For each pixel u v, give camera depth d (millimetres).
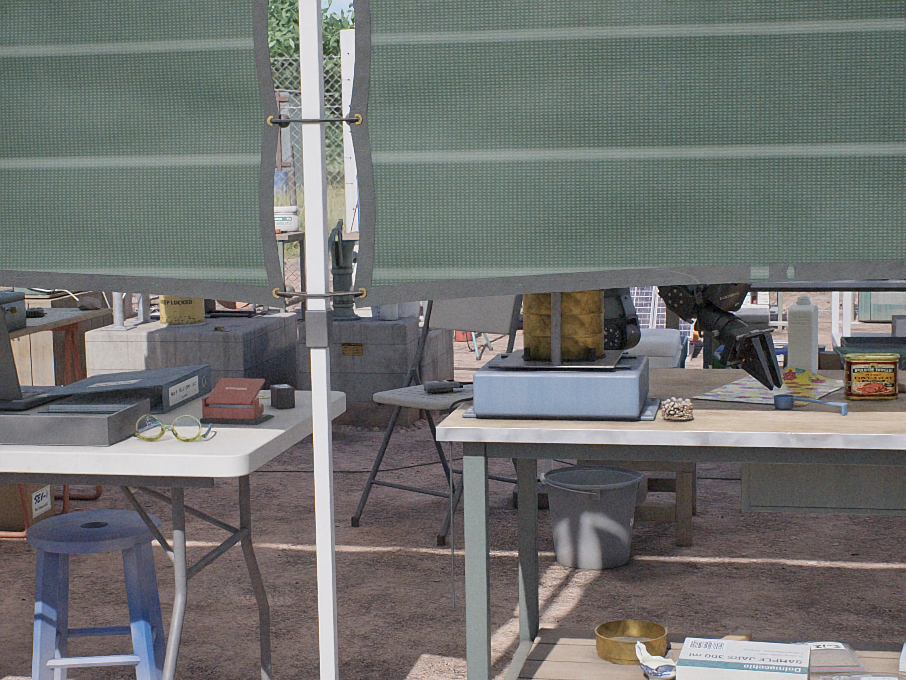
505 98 2567
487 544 2808
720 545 5002
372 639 4101
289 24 46147
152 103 2696
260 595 3545
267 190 2644
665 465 4977
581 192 2551
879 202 2480
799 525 5246
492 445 2772
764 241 2518
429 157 2597
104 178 2717
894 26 2450
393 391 5328
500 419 2801
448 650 4000
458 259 2608
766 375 2861
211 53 2645
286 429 3081
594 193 2548
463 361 9454
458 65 2570
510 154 2573
